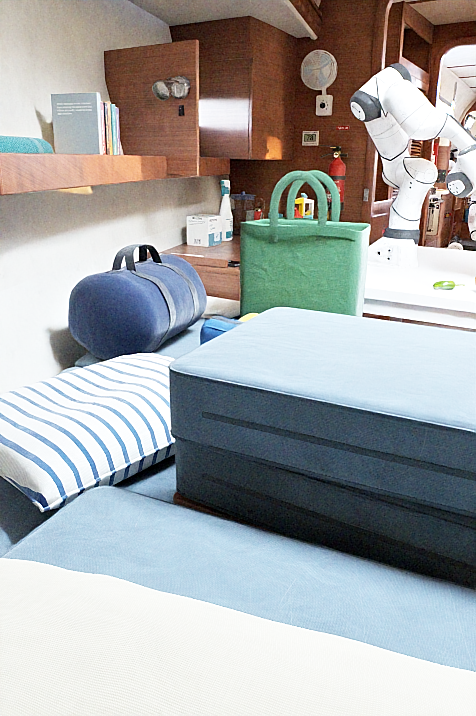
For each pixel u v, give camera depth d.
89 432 0.797
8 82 1.353
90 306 1.314
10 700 0.261
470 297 1.629
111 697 0.263
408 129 1.711
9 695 0.264
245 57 2.427
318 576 0.513
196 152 1.844
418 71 3.539
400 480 0.561
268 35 2.520
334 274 1.475
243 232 1.538
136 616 0.312
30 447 0.771
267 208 3.120
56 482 0.723
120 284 1.285
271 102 2.624
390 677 0.280
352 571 0.522
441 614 0.467
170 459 0.922
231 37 2.431
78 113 1.419
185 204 2.557
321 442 0.587
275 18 2.411
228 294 1.943
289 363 0.657
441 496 0.545
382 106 1.743
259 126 2.568
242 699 0.262
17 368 1.259
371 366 0.643
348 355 0.680
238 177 3.153
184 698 0.263
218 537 0.569
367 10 2.562
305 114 2.858
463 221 9.311
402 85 1.669
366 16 2.572
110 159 1.453
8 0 1.410
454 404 0.551
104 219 1.820
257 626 0.317
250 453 0.636
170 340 1.531
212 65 2.515
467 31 3.612
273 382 0.609
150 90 1.862
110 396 0.896
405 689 0.270
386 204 3.355
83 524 0.587
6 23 1.384
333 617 0.464
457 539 0.560
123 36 2.119
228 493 0.711
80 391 0.943
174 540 0.563
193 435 0.666
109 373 1.000
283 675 0.275
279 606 0.475
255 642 0.299
